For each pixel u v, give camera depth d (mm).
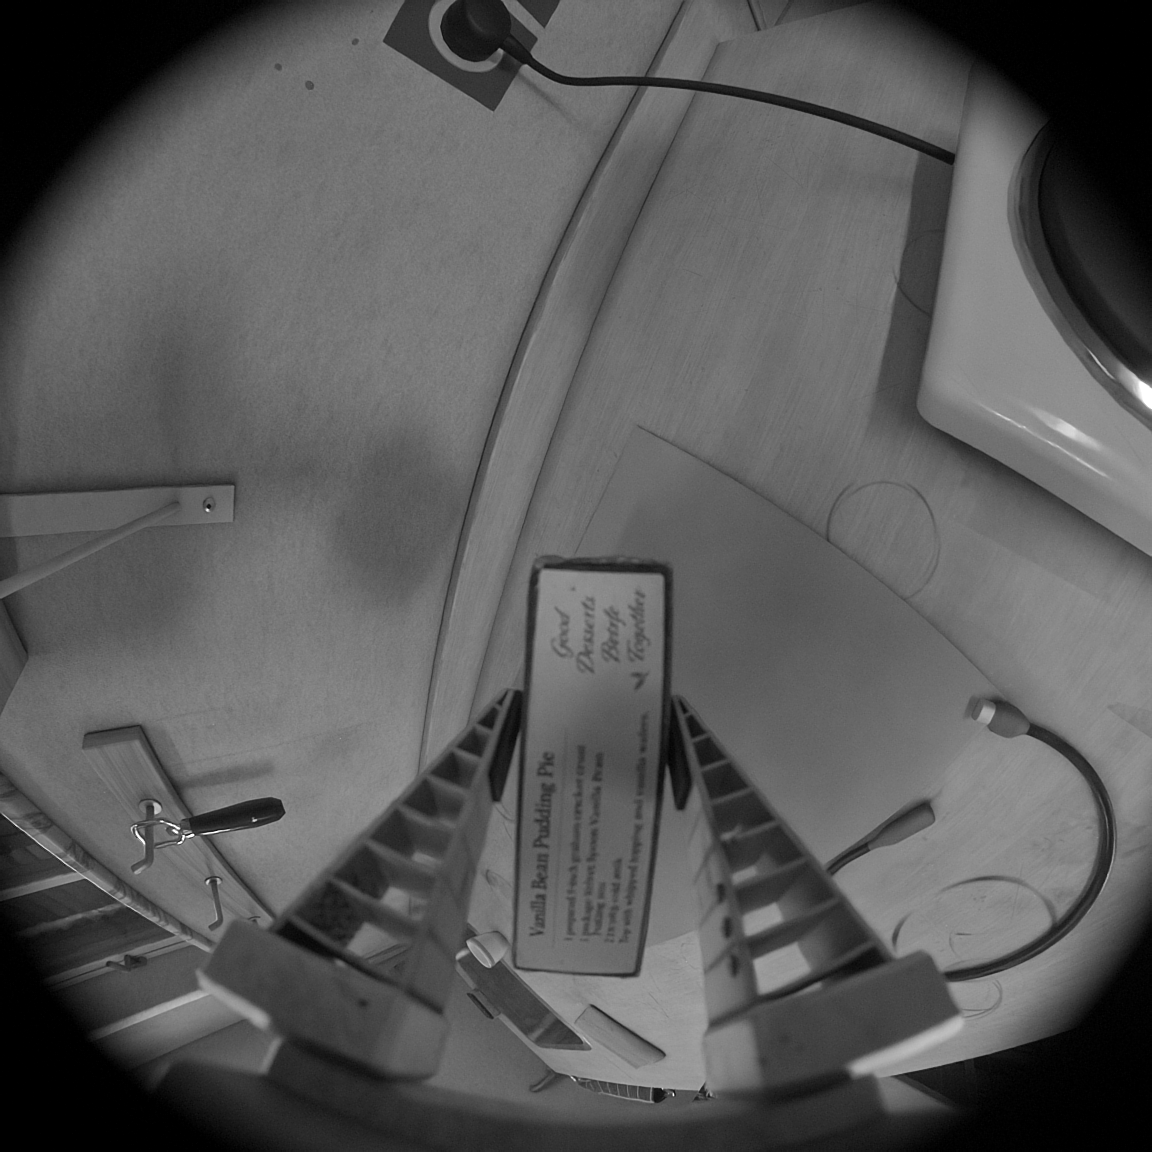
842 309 143
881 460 147
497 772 73
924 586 138
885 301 125
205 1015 271
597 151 165
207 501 142
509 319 222
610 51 103
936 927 107
